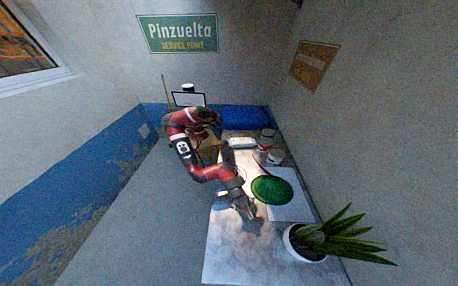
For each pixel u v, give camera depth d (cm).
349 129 59.2
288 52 130.3
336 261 59.3
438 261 32.8
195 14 122.1
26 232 89.7
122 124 164.6
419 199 36.6
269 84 169.2
